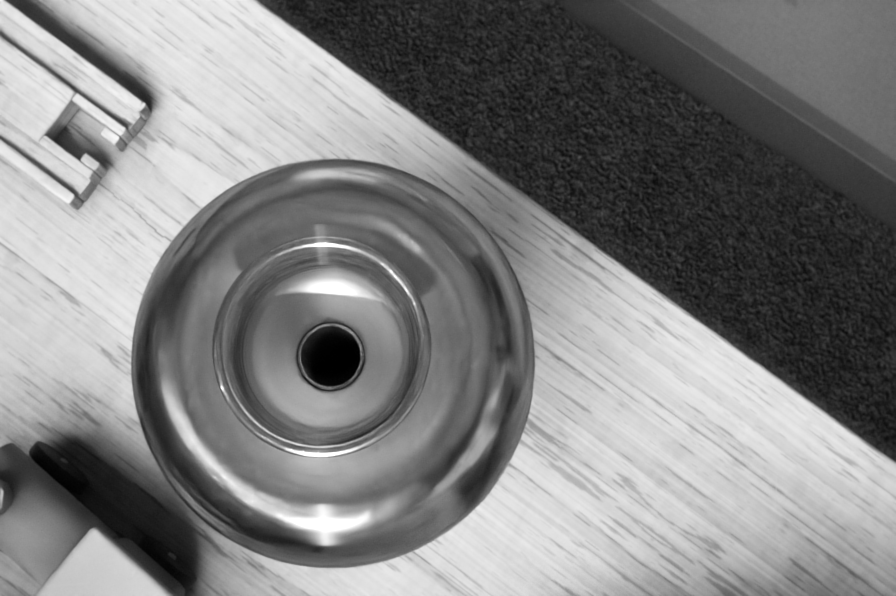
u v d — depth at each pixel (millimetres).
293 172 353
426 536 351
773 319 1094
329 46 1117
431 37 1119
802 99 1108
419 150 474
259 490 338
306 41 478
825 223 1104
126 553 402
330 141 474
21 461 426
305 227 347
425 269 346
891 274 1100
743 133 1112
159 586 400
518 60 1117
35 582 456
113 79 465
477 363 342
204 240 346
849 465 463
